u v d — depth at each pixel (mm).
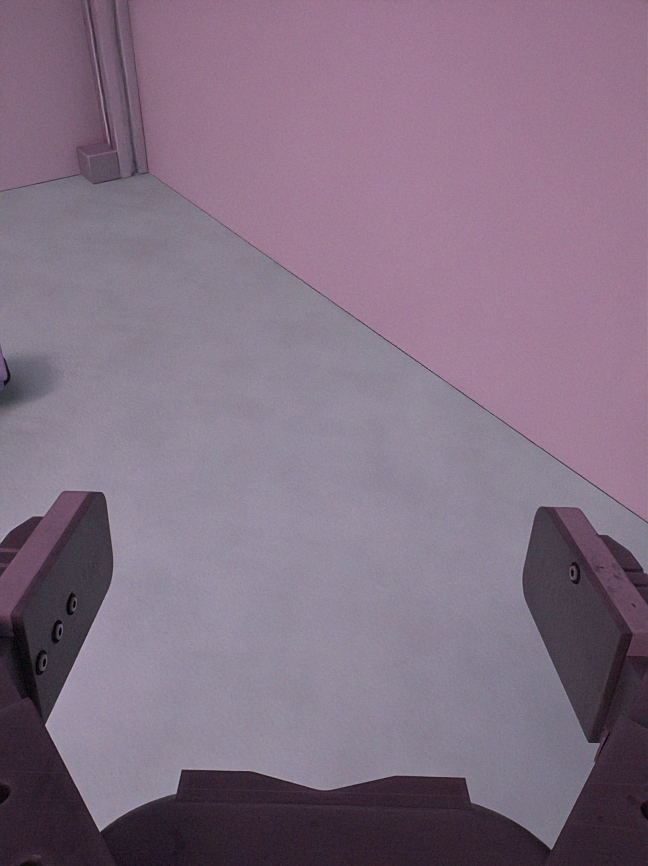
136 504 463
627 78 367
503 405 544
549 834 328
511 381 526
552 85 401
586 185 411
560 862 56
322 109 566
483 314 520
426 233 531
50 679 101
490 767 349
